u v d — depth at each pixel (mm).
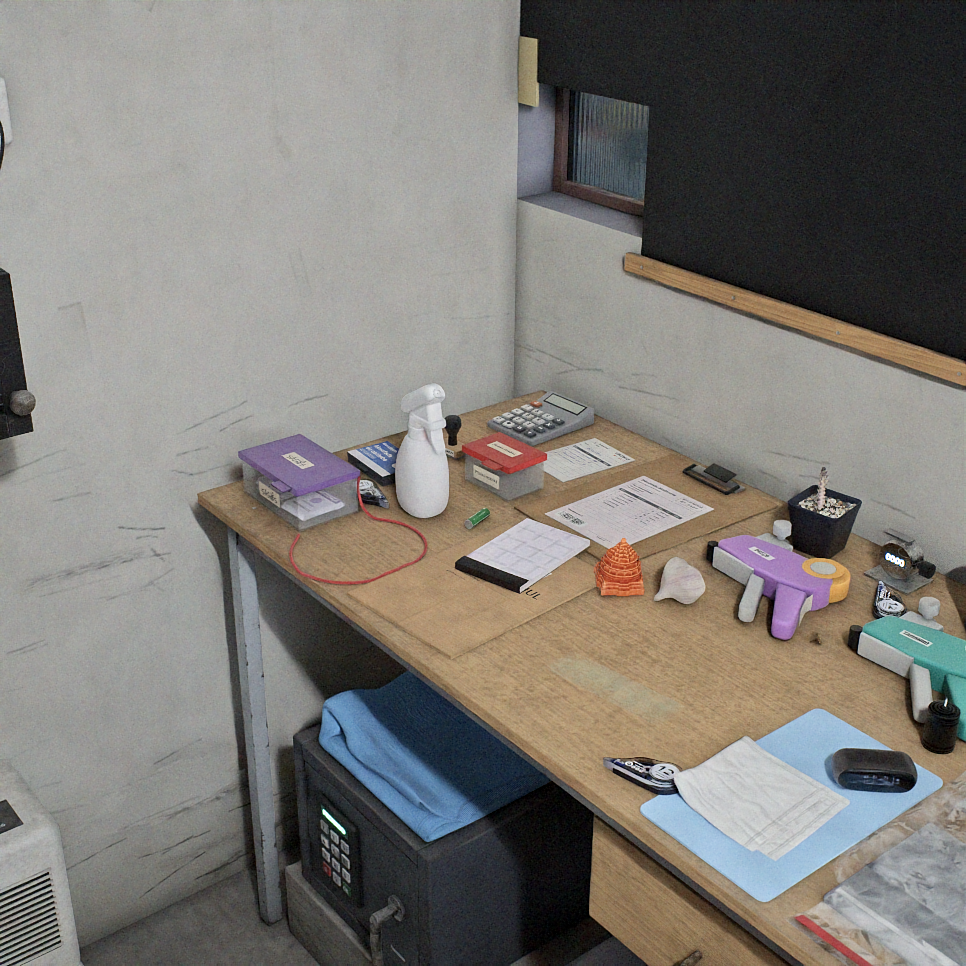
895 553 1828
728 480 2096
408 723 2194
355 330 2282
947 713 1486
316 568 1868
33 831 1930
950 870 1319
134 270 1991
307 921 2332
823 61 1810
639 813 1408
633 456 2208
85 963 2346
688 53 1993
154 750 2327
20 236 1867
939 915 1203
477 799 2042
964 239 1716
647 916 1482
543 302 2422
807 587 1758
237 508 2030
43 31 1790
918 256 1776
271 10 1984
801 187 1897
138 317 2022
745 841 1359
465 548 1914
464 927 2039
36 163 1846
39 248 1890
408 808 1999
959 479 1821
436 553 1909
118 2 1839
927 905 1276
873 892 1291
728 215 2018
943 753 1501
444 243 2337
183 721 2344
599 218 2288
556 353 2432
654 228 2149
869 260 1840
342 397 2315
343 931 2220
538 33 2238
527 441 2239
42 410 1978
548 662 1662
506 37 2266
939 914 1265
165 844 2416
